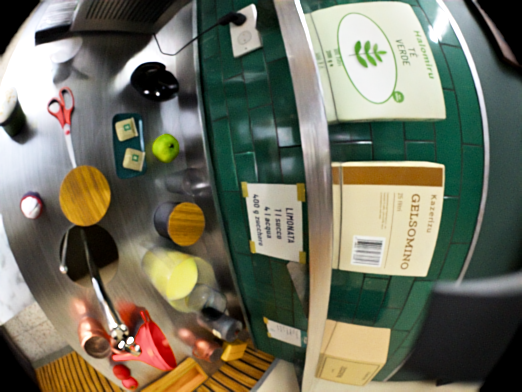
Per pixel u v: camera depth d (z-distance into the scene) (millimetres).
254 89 377
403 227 155
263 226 474
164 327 446
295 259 448
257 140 414
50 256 201
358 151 302
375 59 127
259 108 386
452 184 205
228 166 485
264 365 650
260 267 532
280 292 520
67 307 208
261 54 337
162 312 450
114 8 154
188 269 432
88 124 278
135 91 368
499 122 89
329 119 143
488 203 151
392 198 158
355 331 307
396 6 75
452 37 91
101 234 323
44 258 185
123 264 369
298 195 394
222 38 370
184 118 490
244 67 370
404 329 311
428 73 98
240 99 404
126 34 282
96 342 230
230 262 574
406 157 253
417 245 147
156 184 459
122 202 376
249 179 459
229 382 556
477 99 116
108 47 255
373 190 168
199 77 433
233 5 314
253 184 452
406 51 101
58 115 198
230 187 502
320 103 131
